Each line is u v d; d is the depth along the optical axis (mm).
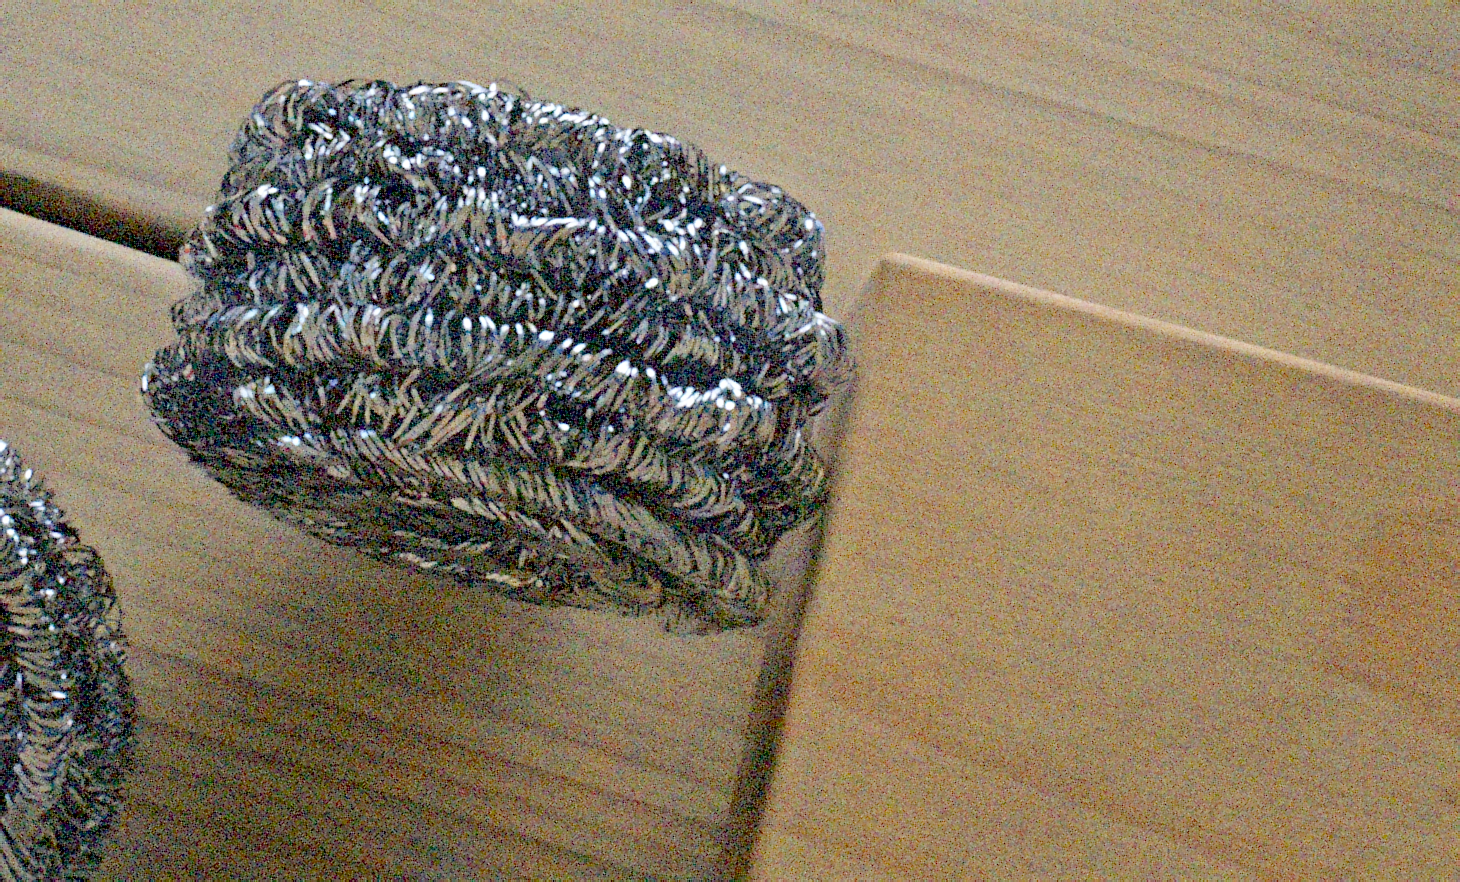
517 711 487
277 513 465
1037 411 464
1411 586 460
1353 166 517
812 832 447
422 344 426
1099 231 512
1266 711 454
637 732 487
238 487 465
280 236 437
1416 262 513
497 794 484
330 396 434
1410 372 508
